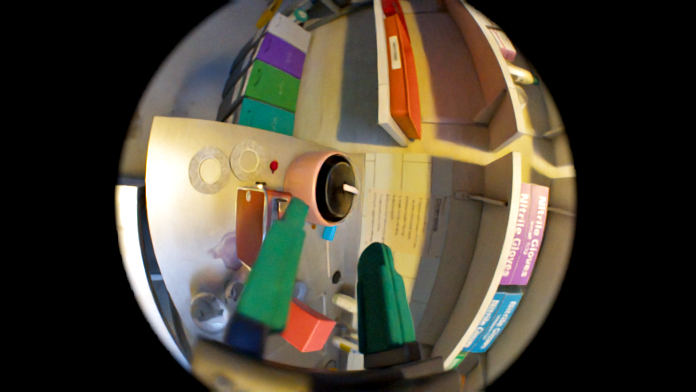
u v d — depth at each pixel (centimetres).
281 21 44.2
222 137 23.0
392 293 7.8
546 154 22.9
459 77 37.3
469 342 25.7
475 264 35.6
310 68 71.5
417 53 43.2
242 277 28.9
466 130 40.2
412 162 50.6
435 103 44.3
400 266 55.2
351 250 64.6
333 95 65.1
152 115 35.7
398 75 29.1
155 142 11.6
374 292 8.7
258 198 22.4
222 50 60.0
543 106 18.7
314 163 33.0
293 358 56.0
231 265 26.8
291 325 24.3
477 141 38.7
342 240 63.7
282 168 36.6
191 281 18.5
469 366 35.4
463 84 37.2
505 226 20.9
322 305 57.8
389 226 56.3
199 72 54.0
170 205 15.9
